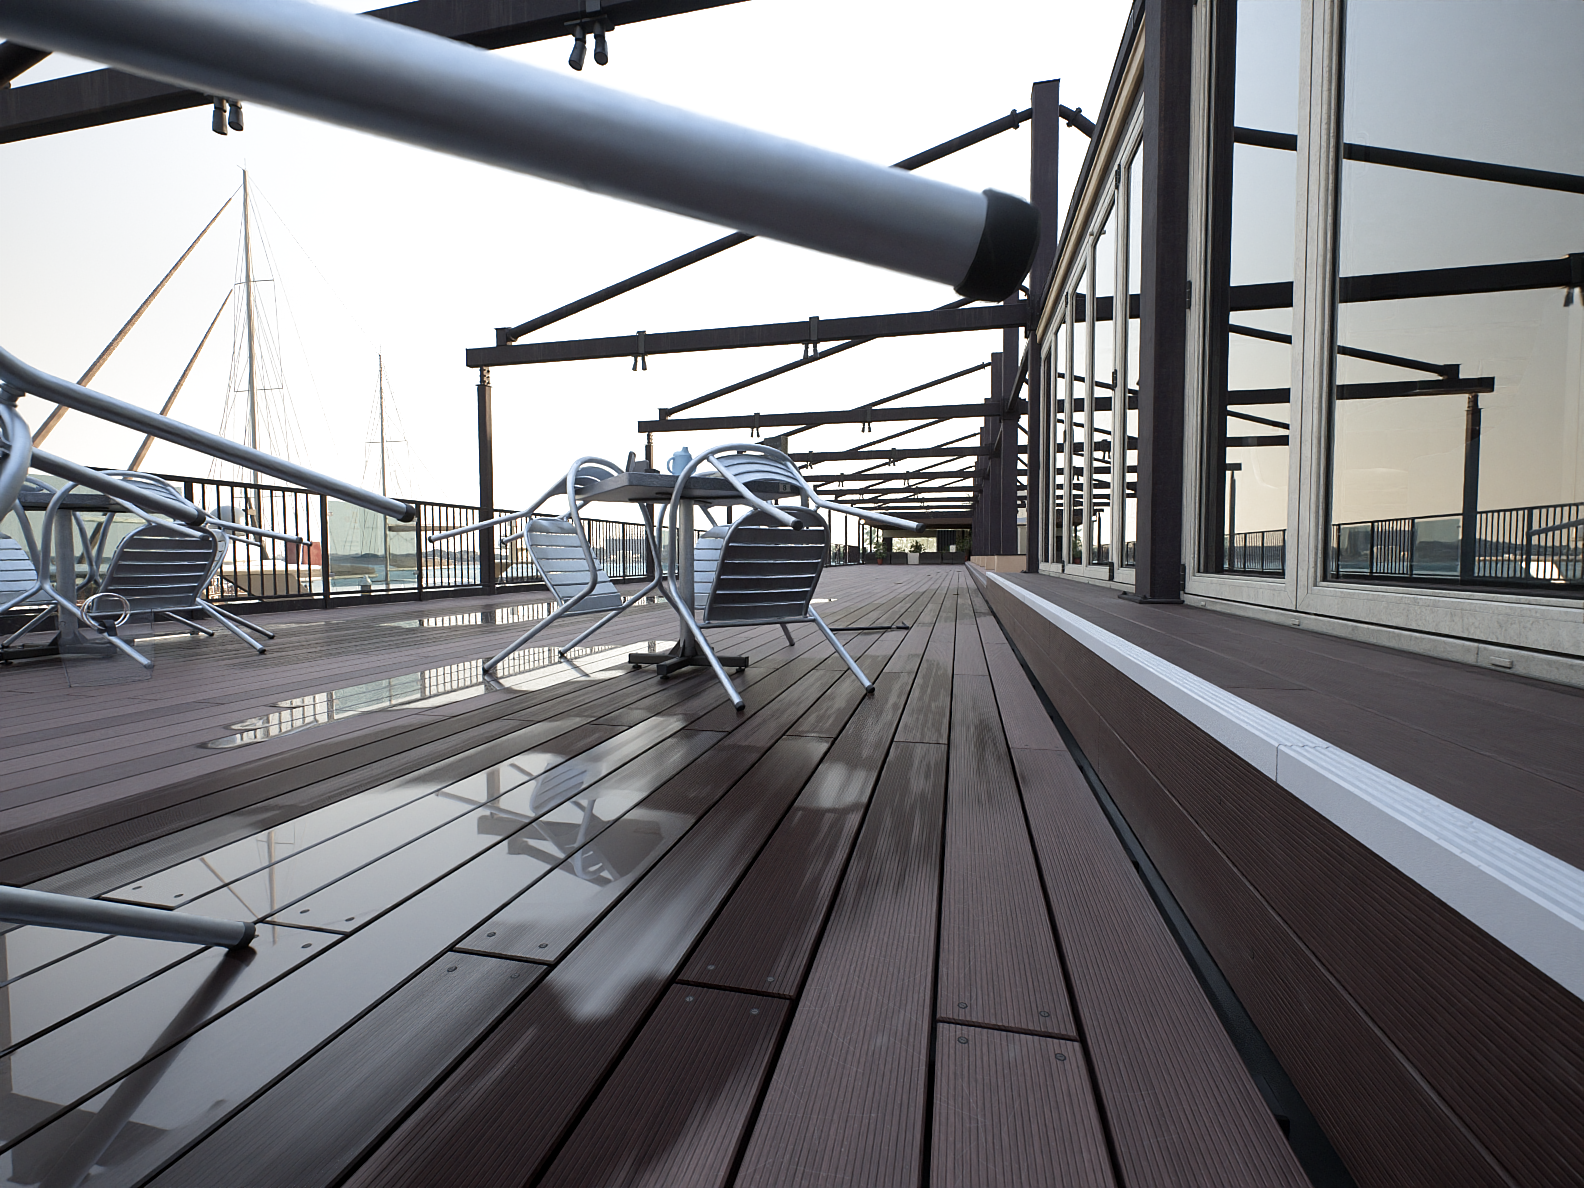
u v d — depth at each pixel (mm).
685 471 2321
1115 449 3483
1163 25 2366
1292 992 580
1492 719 701
